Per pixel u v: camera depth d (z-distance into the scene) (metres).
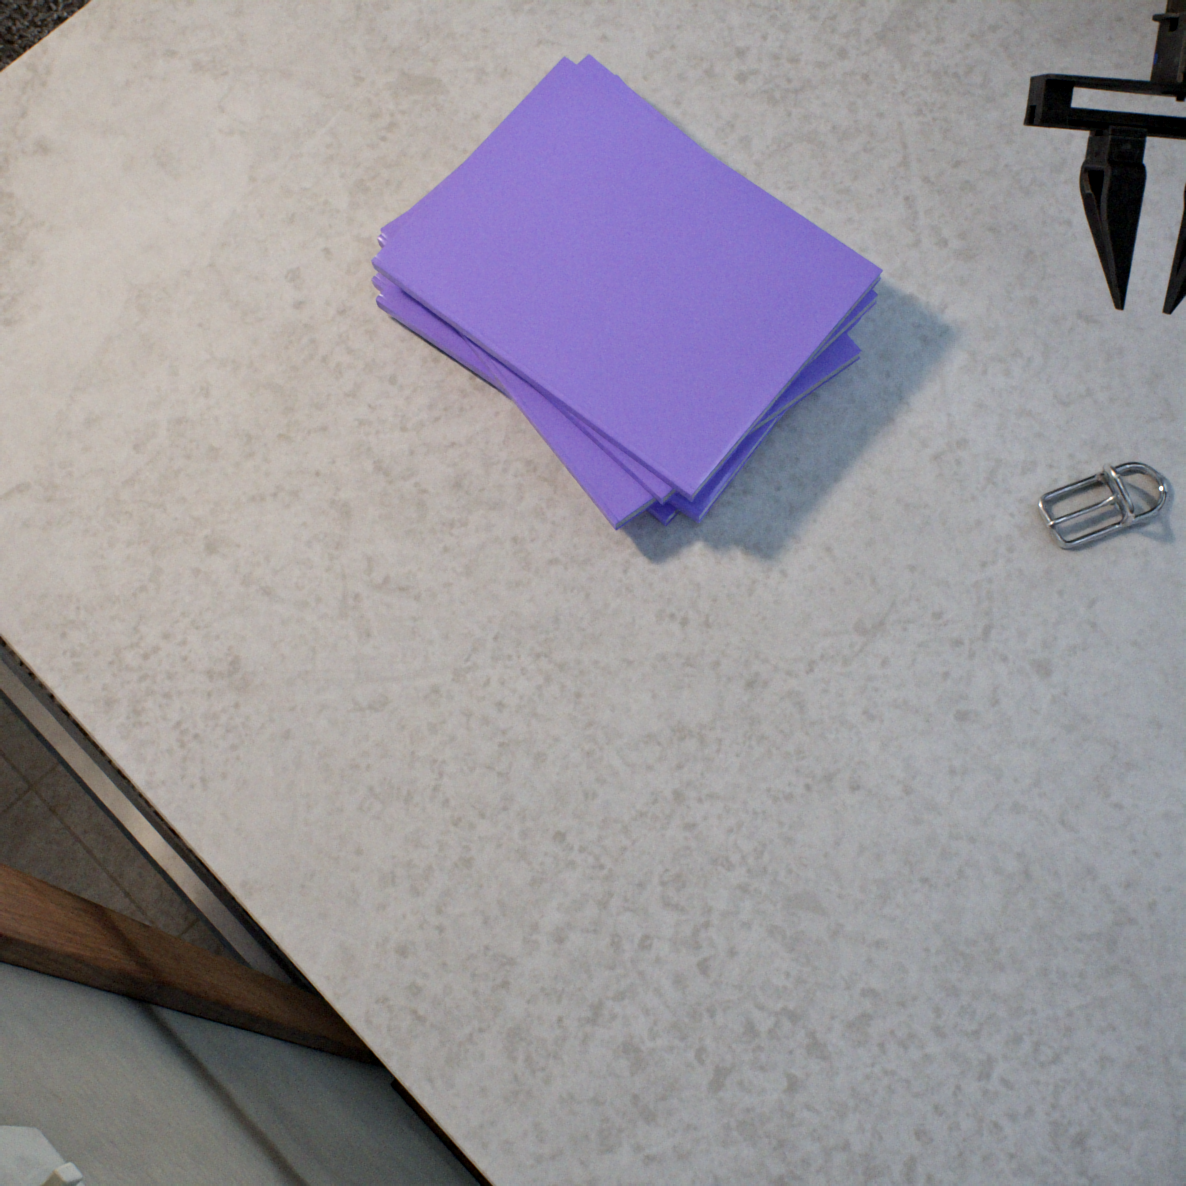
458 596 0.918
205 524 0.938
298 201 1.001
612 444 0.903
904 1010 0.838
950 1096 0.824
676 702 0.893
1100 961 0.842
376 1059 1.550
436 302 0.924
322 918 0.866
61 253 0.997
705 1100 0.829
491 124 1.012
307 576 0.925
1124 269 0.869
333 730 0.897
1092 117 0.842
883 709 0.887
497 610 0.914
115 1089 0.706
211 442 0.954
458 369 0.961
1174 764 0.871
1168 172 0.981
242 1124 0.864
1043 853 0.860
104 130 1.023
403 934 0.861
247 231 0.996
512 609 0.914
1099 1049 0.828
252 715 0.902
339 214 0.997
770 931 0.853
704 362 0.905
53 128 1.025
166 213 1.002
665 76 1.017
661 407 0.898
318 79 1.028
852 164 0.992
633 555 0.921
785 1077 0.831
